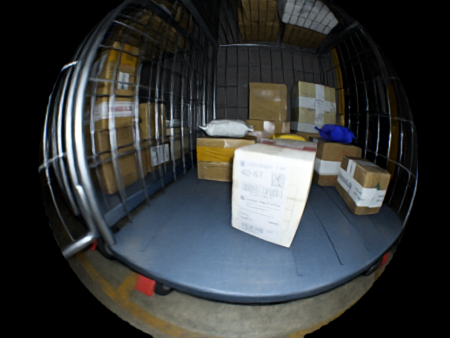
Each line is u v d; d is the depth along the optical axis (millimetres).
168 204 311
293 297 108
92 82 243
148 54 652
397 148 605
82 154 113
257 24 435
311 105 505
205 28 453
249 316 164
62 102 89
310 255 161
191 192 376
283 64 751
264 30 483
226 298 120
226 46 707
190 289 125
